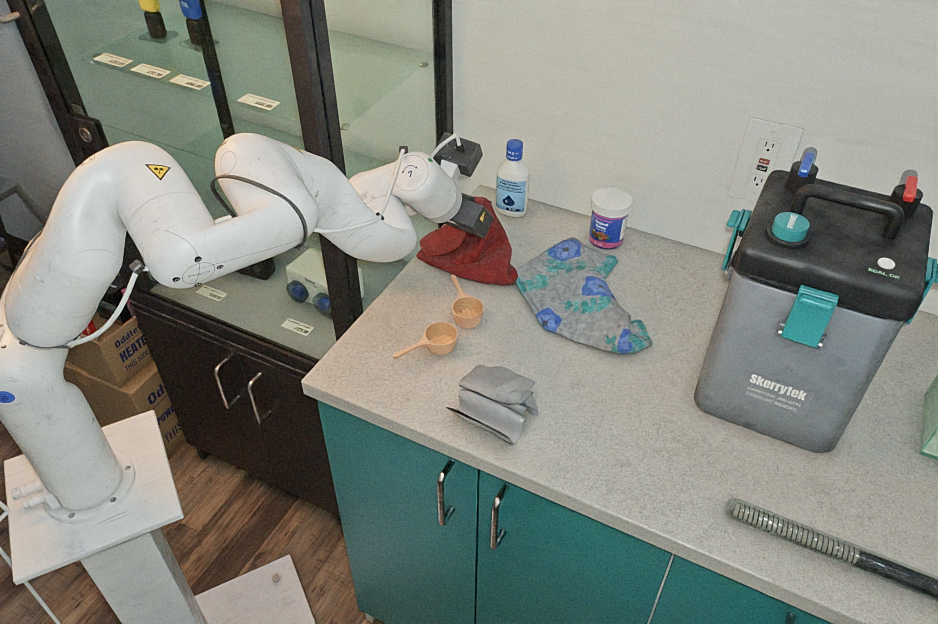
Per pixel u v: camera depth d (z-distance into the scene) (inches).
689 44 47.71
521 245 56.35
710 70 48.09
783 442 43.12
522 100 55.78
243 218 32.07
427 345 47.23
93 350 74.37
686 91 49.63
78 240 31.71
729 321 39.76
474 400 43.57
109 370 75.52
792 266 35.90
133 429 47.48
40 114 86.39
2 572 75.12
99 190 31.91
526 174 56.51
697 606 43.00
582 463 41.96
